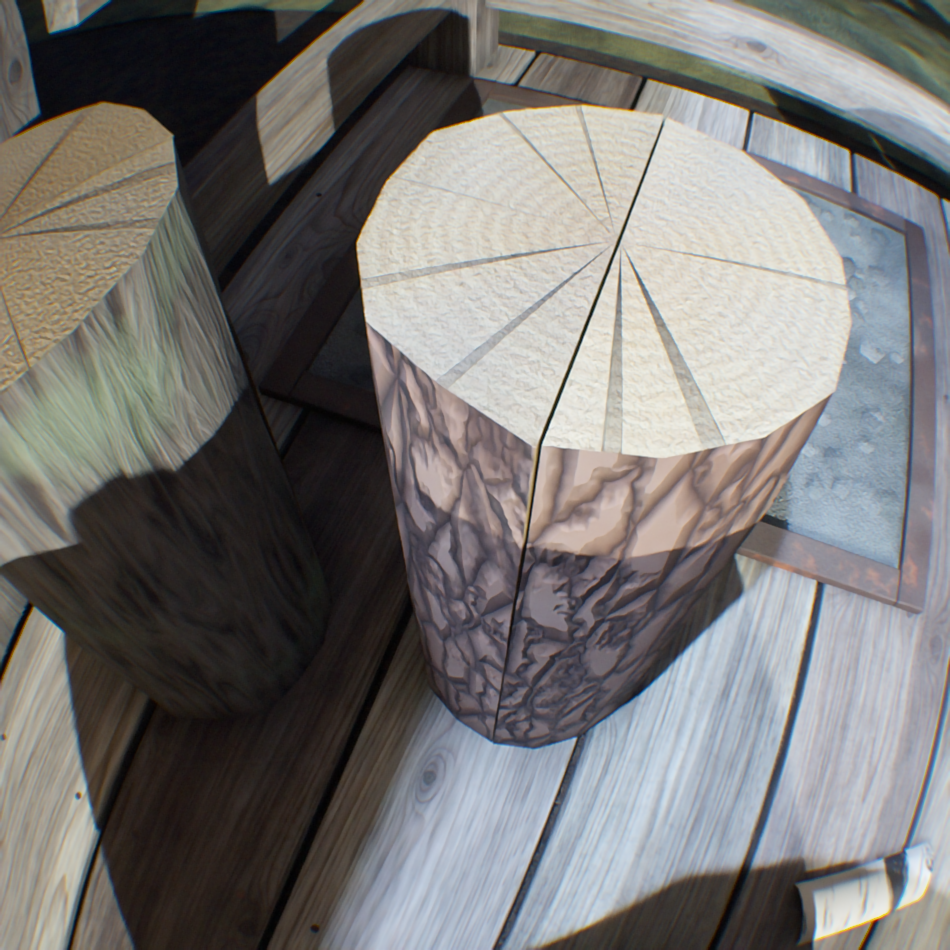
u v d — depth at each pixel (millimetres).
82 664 535
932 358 687
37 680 525
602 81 907
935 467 624
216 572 366
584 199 237
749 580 582
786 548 584
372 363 245
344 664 546
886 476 626
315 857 477
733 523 249
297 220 764
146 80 964
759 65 761
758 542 587
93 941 414
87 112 274
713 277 222
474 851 483
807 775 505
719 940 446
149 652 387
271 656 476
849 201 799
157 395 268
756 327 213
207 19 1065
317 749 515
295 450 631
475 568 284
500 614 301
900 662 546
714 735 523
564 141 252
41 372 208
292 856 476
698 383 203
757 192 243
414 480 266
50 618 343
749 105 928
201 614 376
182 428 291
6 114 330
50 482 239
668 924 453
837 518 606
